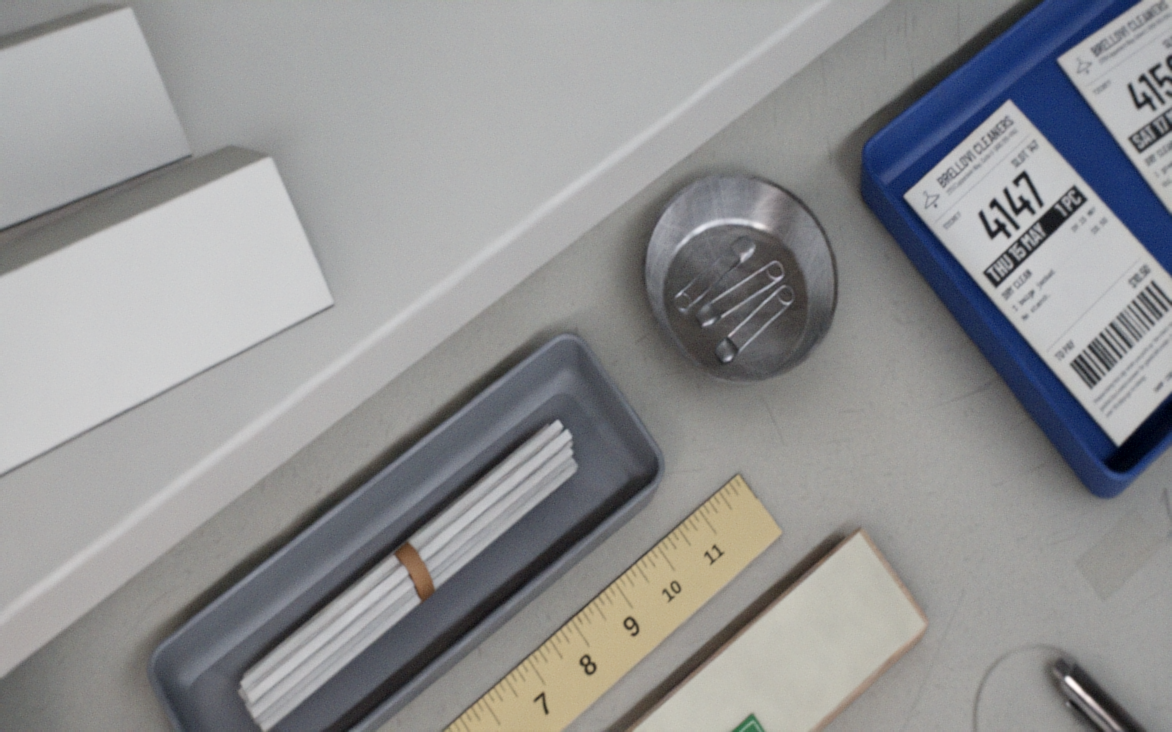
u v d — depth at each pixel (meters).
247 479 0.407
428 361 0.906
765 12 0.446
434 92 0.432
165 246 0.381
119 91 0.410
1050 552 0.878
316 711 0.828
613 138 0.429
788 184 0.956
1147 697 0.851
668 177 0.955
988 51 0.959
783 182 0.956
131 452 0.392
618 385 0.905
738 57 0.440
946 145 0.966
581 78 0.436
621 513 0.850
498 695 0.835
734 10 0.446
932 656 0.855
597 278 0.929
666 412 0.900
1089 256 0.940
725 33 0.443
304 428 0.409
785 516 0.880
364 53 0.436
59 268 0.367
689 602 0.857
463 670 0.842
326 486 0.876
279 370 0.401
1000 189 0.954
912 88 0.984
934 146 0.966
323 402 0.408
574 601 0.858
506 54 0.437
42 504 0.386
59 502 0.386
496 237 0.417
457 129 0.428
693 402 0.903
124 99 0.411
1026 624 0.863
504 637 0.850
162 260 0.381
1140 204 0.957
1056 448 0.893
